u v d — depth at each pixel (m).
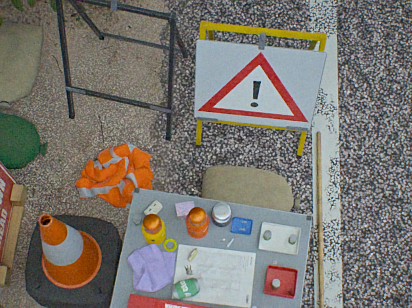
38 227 4.168
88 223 4.174
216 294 3.617
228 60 3.964
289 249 3.681
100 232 4.158
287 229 3.711
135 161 4.512
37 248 4.132
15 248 4.385
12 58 4.644
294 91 4.096
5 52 4.657
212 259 3.669
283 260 3.667
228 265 3.660
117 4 3.836
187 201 3.759
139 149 4.535
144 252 3.671
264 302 3.606
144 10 3.825
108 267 4.099
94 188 4.467
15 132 4.502
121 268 3.657
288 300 3.608
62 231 3.573
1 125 4.512
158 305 3.555
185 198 3.764
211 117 4.340
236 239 3.700
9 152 4.468
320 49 3.837
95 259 4.055
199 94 4.196
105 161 4.496
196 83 4.128
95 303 4.051
